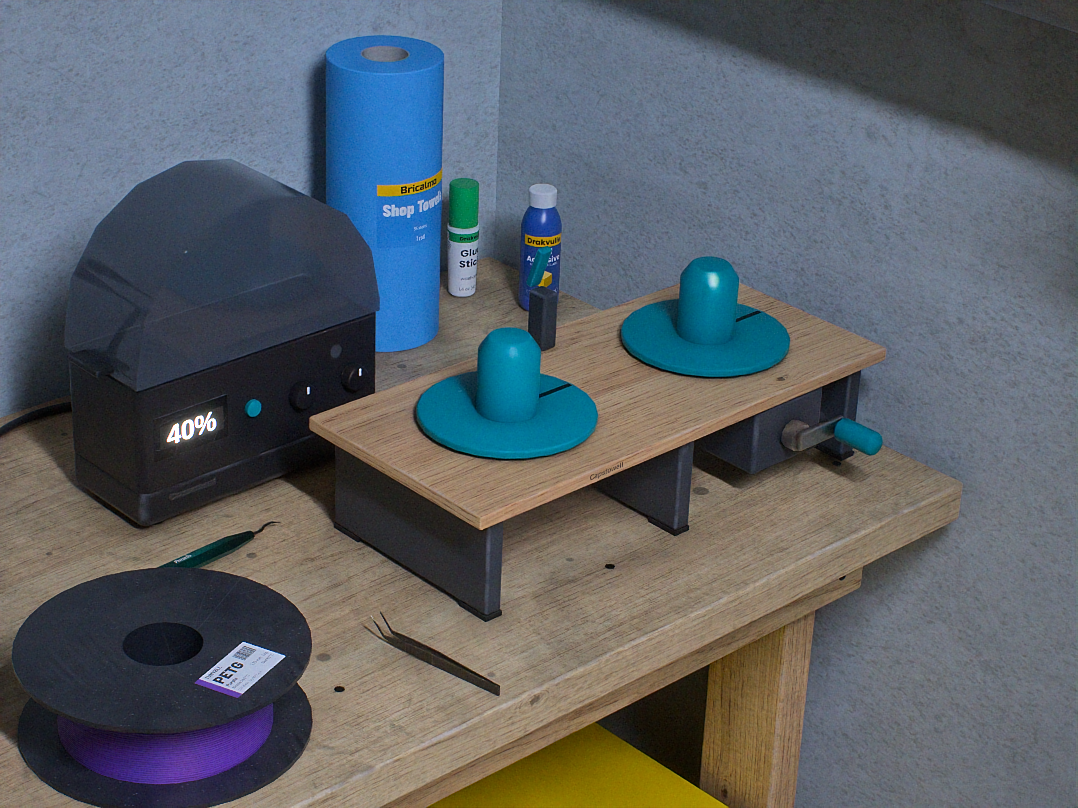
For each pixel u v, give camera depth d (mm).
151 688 1570
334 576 1831
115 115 2030
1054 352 1919
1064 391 1923
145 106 2048
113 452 1867
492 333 1823
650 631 1779
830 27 1996
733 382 1928
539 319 1953
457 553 1783
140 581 1688
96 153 2030
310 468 1981
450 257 2277
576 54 2236
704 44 2110
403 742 1641
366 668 1720
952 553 2065
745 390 1916
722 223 2157
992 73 1885
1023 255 1915
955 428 2021
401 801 1757
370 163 2098
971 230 1947
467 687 1704
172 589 1680
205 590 1681
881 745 2199
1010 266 1928
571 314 2269
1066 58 1829
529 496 1749
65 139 2003
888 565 2126
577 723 1872
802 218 2083
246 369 1882
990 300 1953
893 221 2006
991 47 1879
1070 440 1933
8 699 1668
